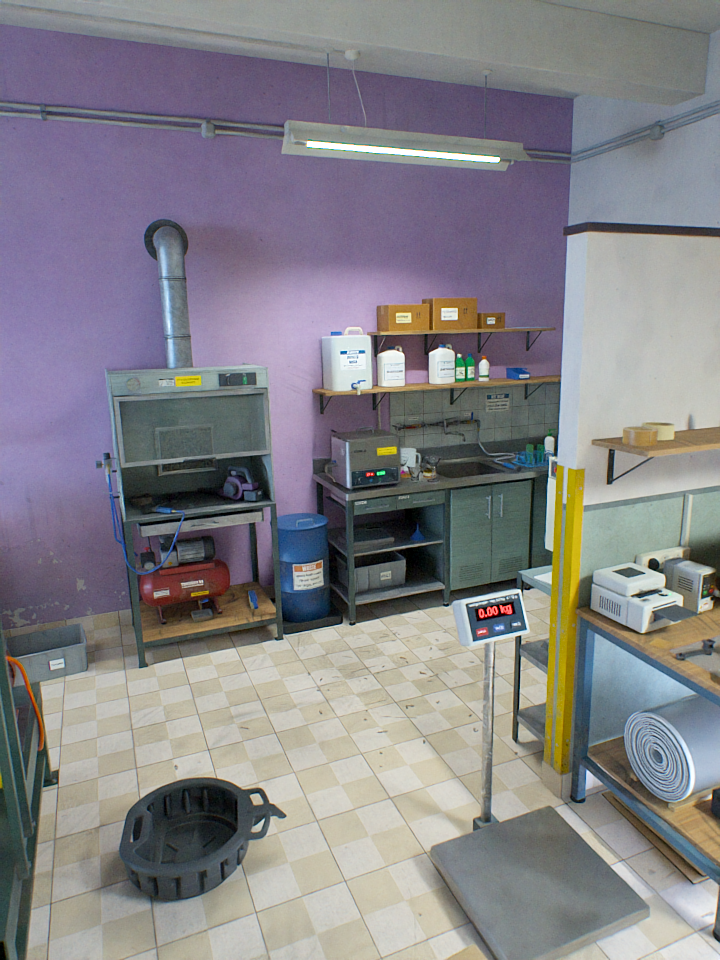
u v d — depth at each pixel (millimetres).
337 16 2900
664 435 2259
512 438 5063
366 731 3057
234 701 3325
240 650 3849
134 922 2097
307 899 2167
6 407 3720
